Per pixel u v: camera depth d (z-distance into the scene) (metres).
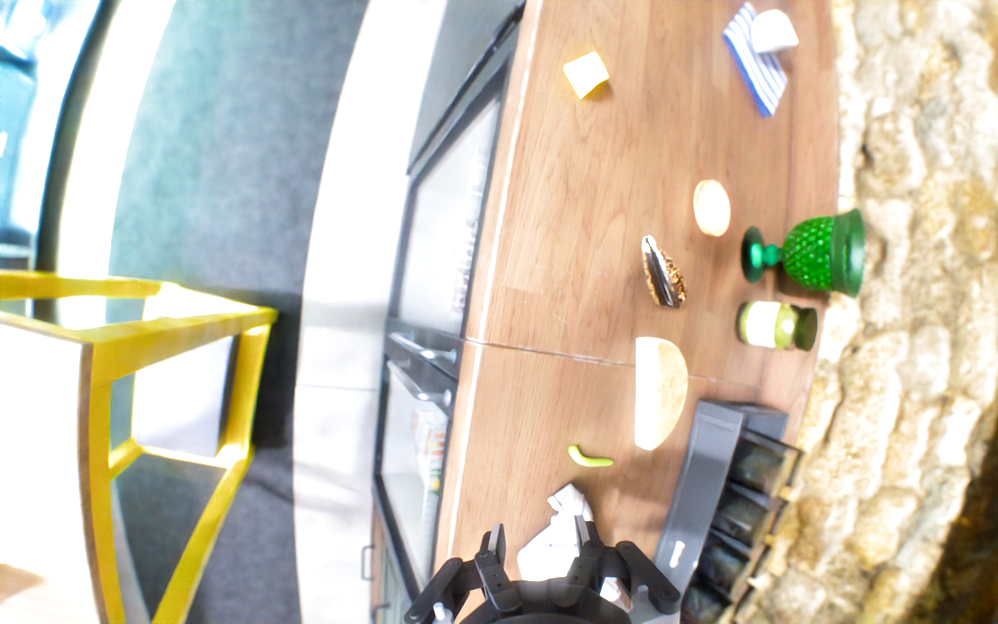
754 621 0.554
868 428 0.424
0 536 0.129
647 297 0.396
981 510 0.268
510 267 0.312
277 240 0.912
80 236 0.635
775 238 0.515
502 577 0.174
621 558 0.184
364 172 0.979
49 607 0.151
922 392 0.374
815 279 0.386
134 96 0.607
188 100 0.685
